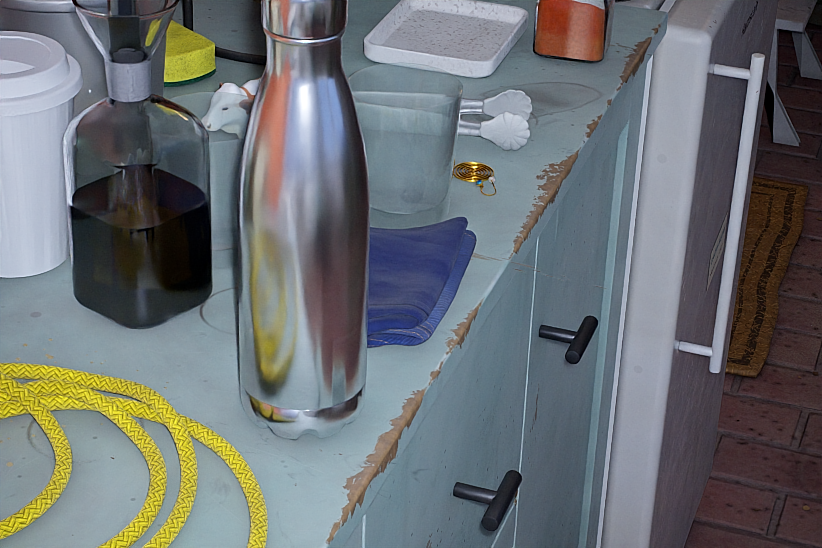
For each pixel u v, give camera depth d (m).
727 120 1.808
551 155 1.303
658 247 1.698
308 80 0.881
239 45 1.464
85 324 1.077
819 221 3.096
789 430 2.532
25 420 0.987
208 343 1.063
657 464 1.822
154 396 0.977
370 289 1.090
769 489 2.412
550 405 1.503
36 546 0.892
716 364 1.782
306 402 0.957
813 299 2.860
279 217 0.903
